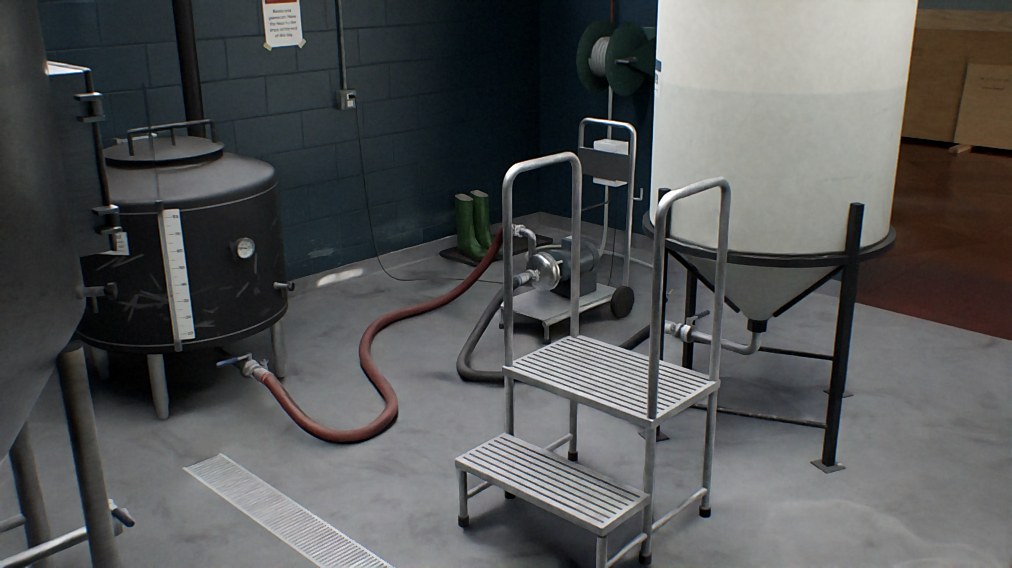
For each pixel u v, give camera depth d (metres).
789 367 4.353
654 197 3.572
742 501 3.295
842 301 3.299
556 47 6.191
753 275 3.404
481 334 4.499
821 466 3.502
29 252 1.953
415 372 4.340
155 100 4.501
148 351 3.786
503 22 6.004
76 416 2.190
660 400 2.918
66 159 2.137
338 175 5.355
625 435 3.754
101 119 2.138
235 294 3.859
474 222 6.066
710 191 3.274
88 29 4.211
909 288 5.356
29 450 2.637
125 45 4.343
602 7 5.857
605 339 4.690
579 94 6.151
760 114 3.109
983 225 6.567
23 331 1.956
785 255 3.241
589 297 4.867
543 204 6.613
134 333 3.763
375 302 5.223
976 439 3.696
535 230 6.555
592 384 3.028
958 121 9.130
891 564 2.948
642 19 5.673
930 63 9.260
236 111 4.815
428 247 5.961
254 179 3.883
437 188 5.915
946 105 9.202
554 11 6.131
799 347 4.572
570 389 2.998
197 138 4.055
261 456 3.623
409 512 3.249
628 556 3.000
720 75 3.139
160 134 4.556
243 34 4.749
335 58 5.168
